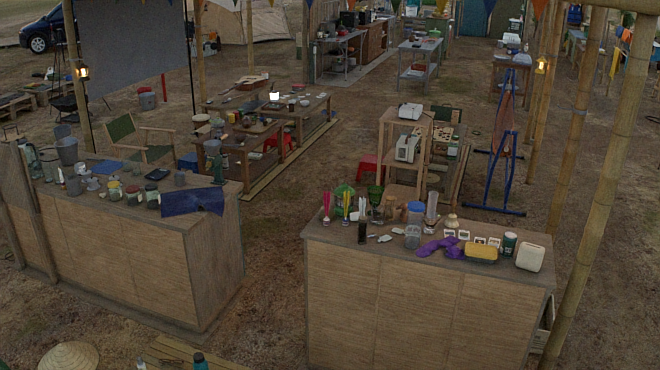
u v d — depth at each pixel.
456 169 5.521
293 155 5.805
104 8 4.407
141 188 3.097
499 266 2.138
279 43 13.046
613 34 19.326
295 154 5.834
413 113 4.097
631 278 3.608
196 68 10.164
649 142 6.623
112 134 4.743
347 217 2.527
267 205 4.673
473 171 5.492
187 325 3.059
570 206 4.745
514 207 4.715
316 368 2.782
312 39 8.760
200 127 5.820
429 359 2.437
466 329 2.270
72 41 3.983
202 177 3.267
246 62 10.715
